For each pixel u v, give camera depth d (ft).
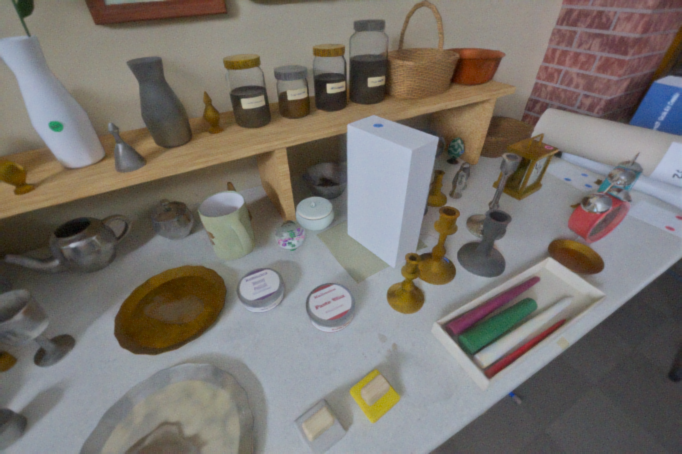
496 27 3.324
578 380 3.701
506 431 3.313
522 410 3.470
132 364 1.582
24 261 1.843
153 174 1.687
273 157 2.104
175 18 2.008
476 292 1.881
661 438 3.179
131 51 1.996
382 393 1.345
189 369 1.518
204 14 2.002
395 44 2.874
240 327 1.741
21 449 1.284
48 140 1.576
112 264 2.172
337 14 2.478
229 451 1.260
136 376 1.532
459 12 3.000
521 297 1.824
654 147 2.650
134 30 1.943
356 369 1.532
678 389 3.556
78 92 1.983
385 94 2.633
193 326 1.739
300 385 1.478
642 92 3.822
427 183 1.762
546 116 3.200
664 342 4.031
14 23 1.672
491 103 2.742
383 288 1.931
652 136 2.694
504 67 3.736
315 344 1.646
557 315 1.718
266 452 1.265
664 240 2.184
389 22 2.723
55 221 2.348
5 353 1.562
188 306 1.847
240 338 1.686
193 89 2.297
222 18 2.131
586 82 3.628
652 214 2.420
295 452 1.263
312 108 2.397
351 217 2.198
